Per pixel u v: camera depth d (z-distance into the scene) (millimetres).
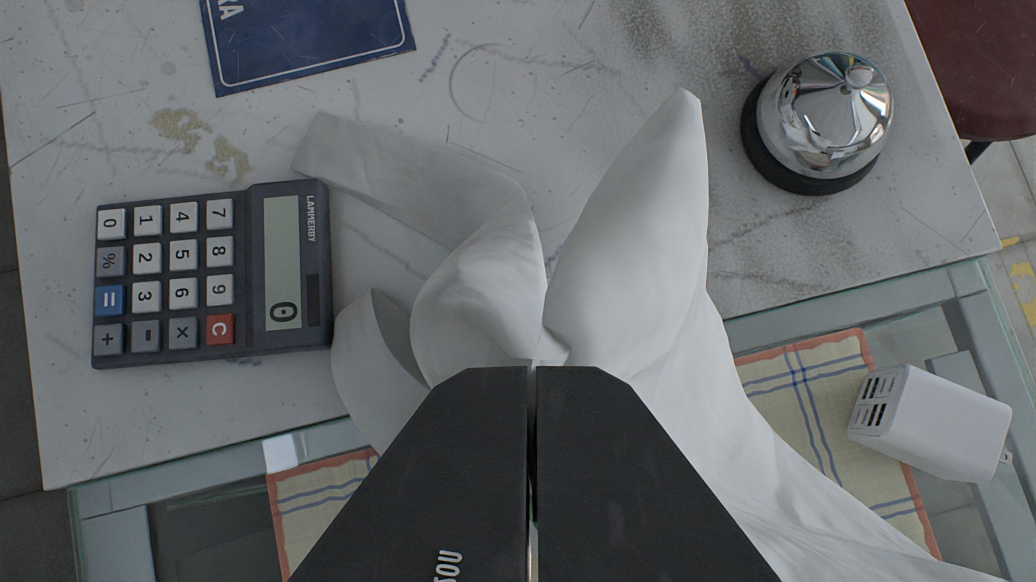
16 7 451
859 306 409
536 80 433
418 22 443
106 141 432
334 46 439
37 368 405
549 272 409
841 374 393
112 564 390
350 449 400
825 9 438
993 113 734
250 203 402
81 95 438
